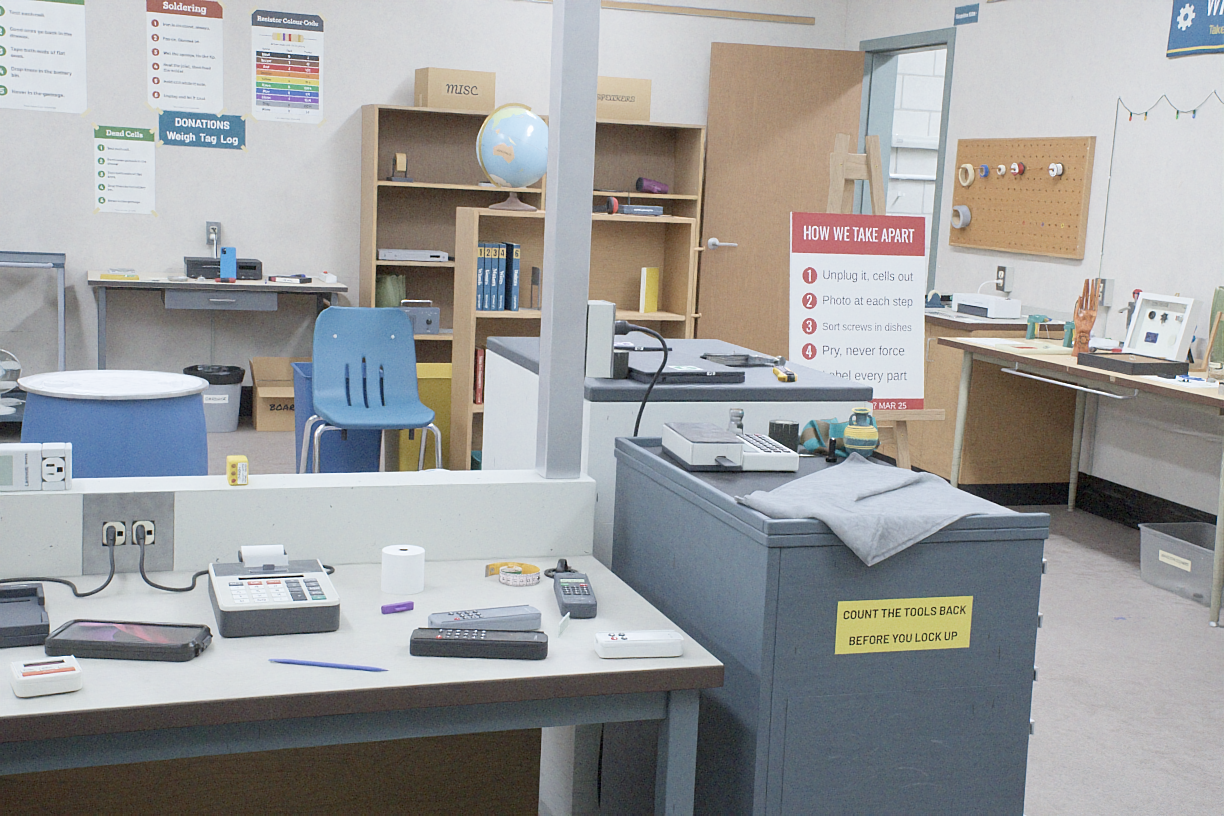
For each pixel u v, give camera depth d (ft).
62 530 7.162
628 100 26.981
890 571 6.639
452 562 7.750
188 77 25.702
